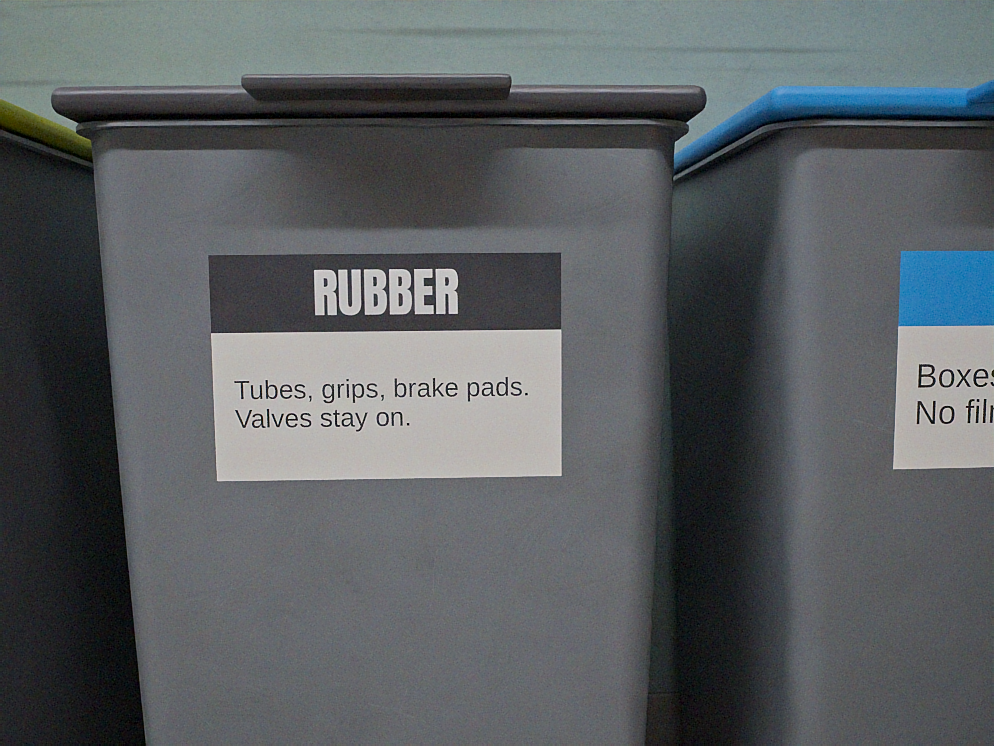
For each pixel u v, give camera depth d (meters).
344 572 0.581
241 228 0.557
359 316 0.565
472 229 0.563
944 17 0.995
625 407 0.579
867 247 0.575
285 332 0.564
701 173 0.764
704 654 0.832
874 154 0.570
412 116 0.557
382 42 0.970
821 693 0.604
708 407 0.779
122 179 0.551
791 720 0.617
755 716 0.686
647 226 0.568
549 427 0.577
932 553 0.597
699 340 0.798
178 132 0.550
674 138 0.577
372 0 0.967
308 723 0.590
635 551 0.589
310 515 0.577
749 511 0.679
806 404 0.587
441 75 0.510
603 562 0.588
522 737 0.597
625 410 0.579
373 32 0.969
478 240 0.564
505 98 0.540
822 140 0.567
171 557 0.575
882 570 0.597
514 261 0.566
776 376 0.606
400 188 0.559
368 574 0.582
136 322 0.560
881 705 0.606
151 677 0.585
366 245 0.561
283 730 0.590
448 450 0.575
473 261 0.564
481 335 0.569
